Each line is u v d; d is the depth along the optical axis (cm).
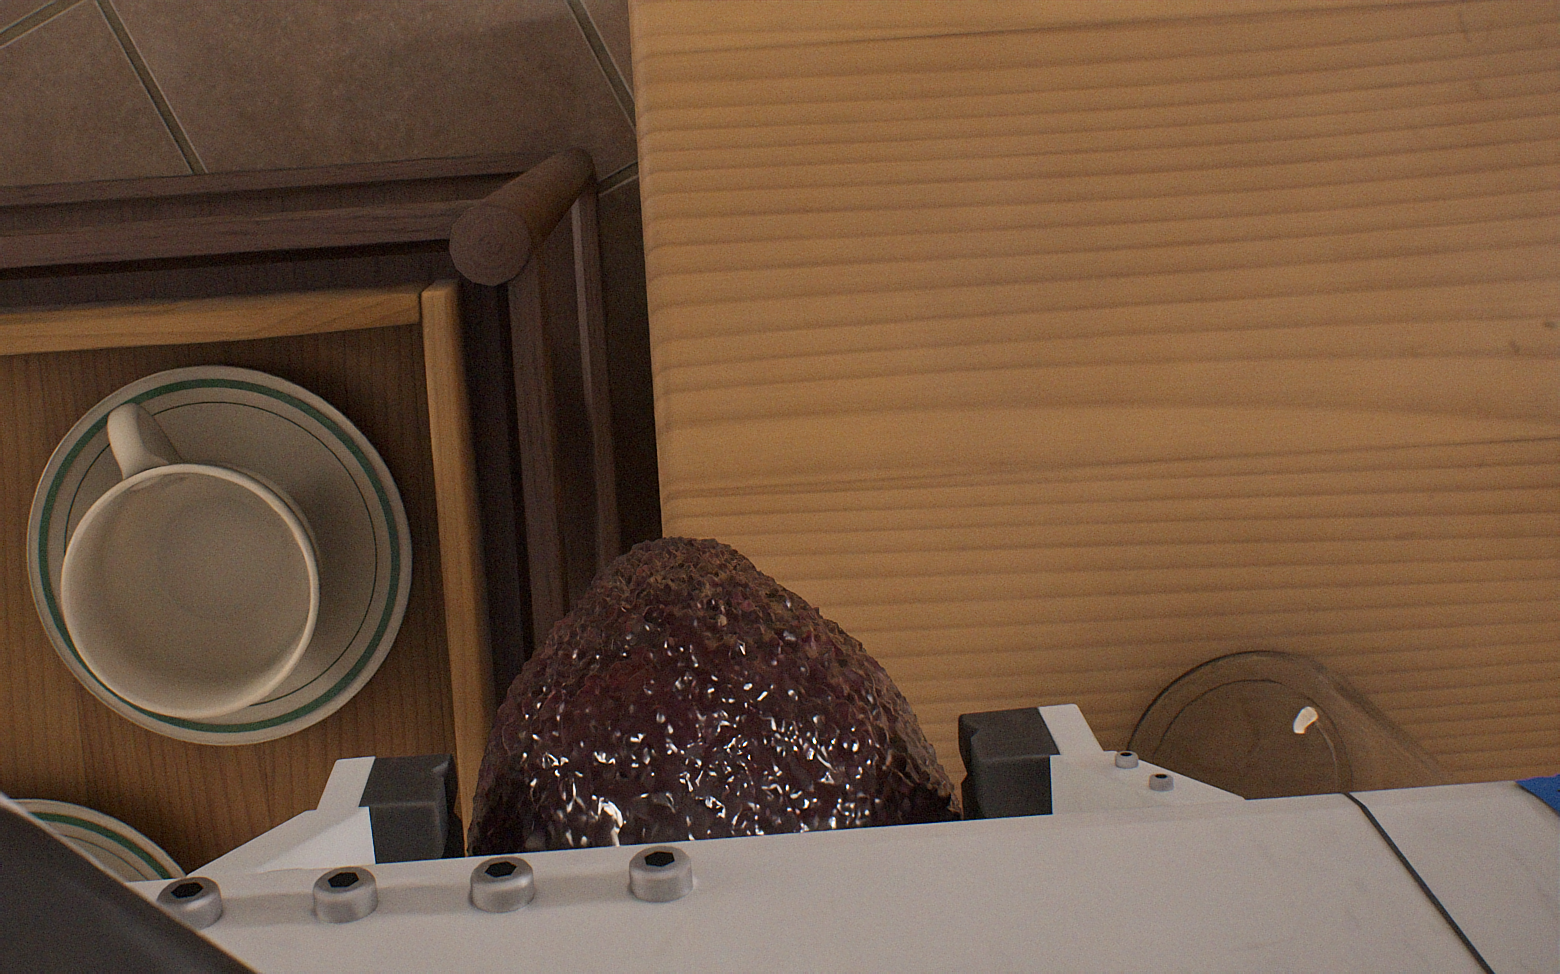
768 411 47.3
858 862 17.7
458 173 123.7
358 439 68.3
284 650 67.1
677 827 21.5
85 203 126.5
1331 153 46.1
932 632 48.0
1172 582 47.7
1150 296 46.7
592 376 125.4
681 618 24.3
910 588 47.9
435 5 136.8
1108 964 15.7
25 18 137.6
